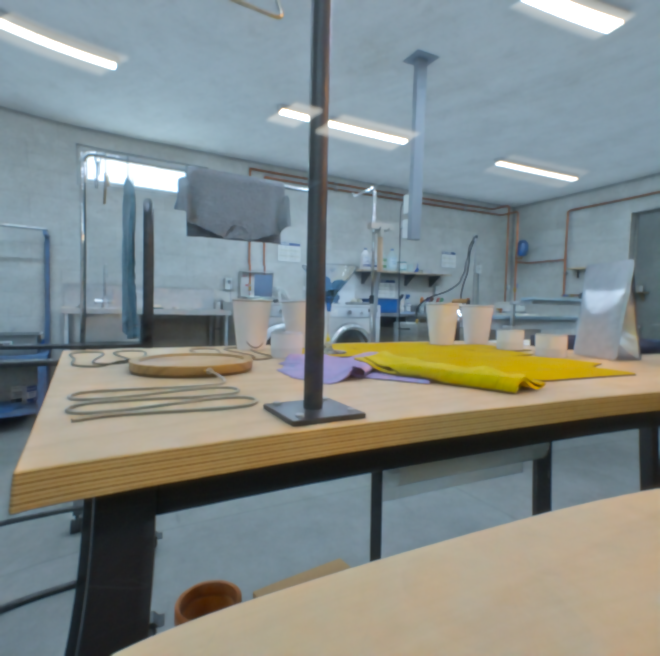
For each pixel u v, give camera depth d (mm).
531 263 6293
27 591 1599
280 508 2137
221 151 4405
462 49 2638
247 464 329
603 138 3984
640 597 168
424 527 1994
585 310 1032
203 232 2320
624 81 3079
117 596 330
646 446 1732
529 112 3446
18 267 3786
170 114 3602
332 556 1748
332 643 134
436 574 167
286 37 2546
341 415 378
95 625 325
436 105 3328
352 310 4342
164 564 1689
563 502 2318
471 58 2728
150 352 875
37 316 3853
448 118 3547
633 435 3648
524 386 556
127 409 402
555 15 2405
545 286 6105
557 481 2592
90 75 3083
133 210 1945
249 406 425
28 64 3056
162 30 2546
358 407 430
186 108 3481
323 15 386
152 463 298
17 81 3293
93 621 324
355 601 151
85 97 3401
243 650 131
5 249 3746
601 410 530
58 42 2711
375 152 4319
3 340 3338
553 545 192
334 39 2552
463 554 181
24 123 3792
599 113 3502
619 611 159
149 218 1277
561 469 2788
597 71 2931
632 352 957
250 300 930
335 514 2088
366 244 5383
